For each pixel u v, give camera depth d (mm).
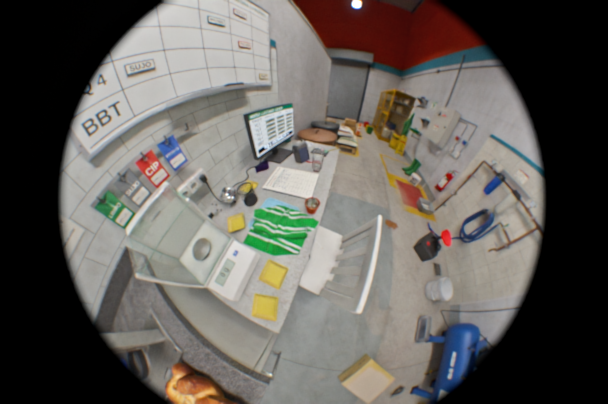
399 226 1252
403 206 1471
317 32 1894
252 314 249
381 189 1696
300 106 1244
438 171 1343
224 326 209
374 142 3120
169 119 212
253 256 364
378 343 455
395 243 1108
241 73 372
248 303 283
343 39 1930
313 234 463
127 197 127
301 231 454
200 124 350
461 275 487
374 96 3527
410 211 1407
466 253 535
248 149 733
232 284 288
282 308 284
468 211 650
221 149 523
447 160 1102
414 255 978
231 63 287
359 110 4265
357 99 3926
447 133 967
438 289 513
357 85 3427
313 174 691
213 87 298
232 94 419
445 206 1109
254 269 364
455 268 619
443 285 553
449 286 476
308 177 672
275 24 263
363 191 1650
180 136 278
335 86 3802
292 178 664
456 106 623
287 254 405
